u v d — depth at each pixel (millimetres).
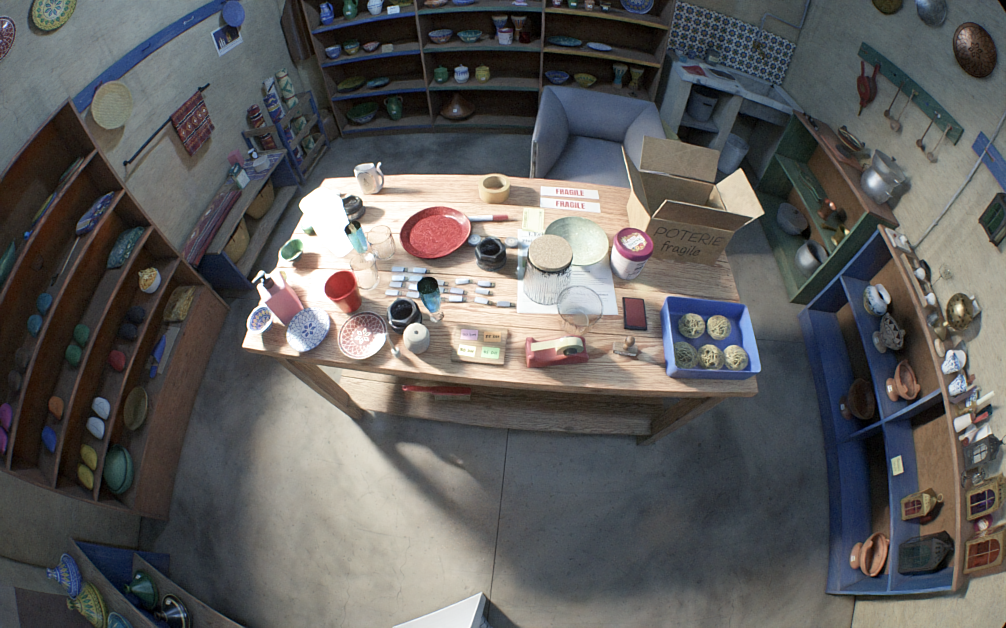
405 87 2481
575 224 1070
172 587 869
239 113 1999
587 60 2399
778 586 1100
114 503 938
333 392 1366
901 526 726
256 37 1852
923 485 759
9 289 487
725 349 854
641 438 1511
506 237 1094
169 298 1673
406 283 1016
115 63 782
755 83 2069
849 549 1013
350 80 2580
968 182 540
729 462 1480
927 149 783
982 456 387
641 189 949
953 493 533
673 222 912
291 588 1201
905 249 998
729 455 1498
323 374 1282
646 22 1780
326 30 2126
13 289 513
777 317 1886
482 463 1551
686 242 969
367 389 1525
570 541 1359
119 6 595
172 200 1586
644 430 1407
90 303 1020
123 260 1121
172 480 1387
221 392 1705
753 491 1388
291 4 1884
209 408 1651
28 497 443
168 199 1549
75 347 852
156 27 942
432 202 1183
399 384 1546
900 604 551
